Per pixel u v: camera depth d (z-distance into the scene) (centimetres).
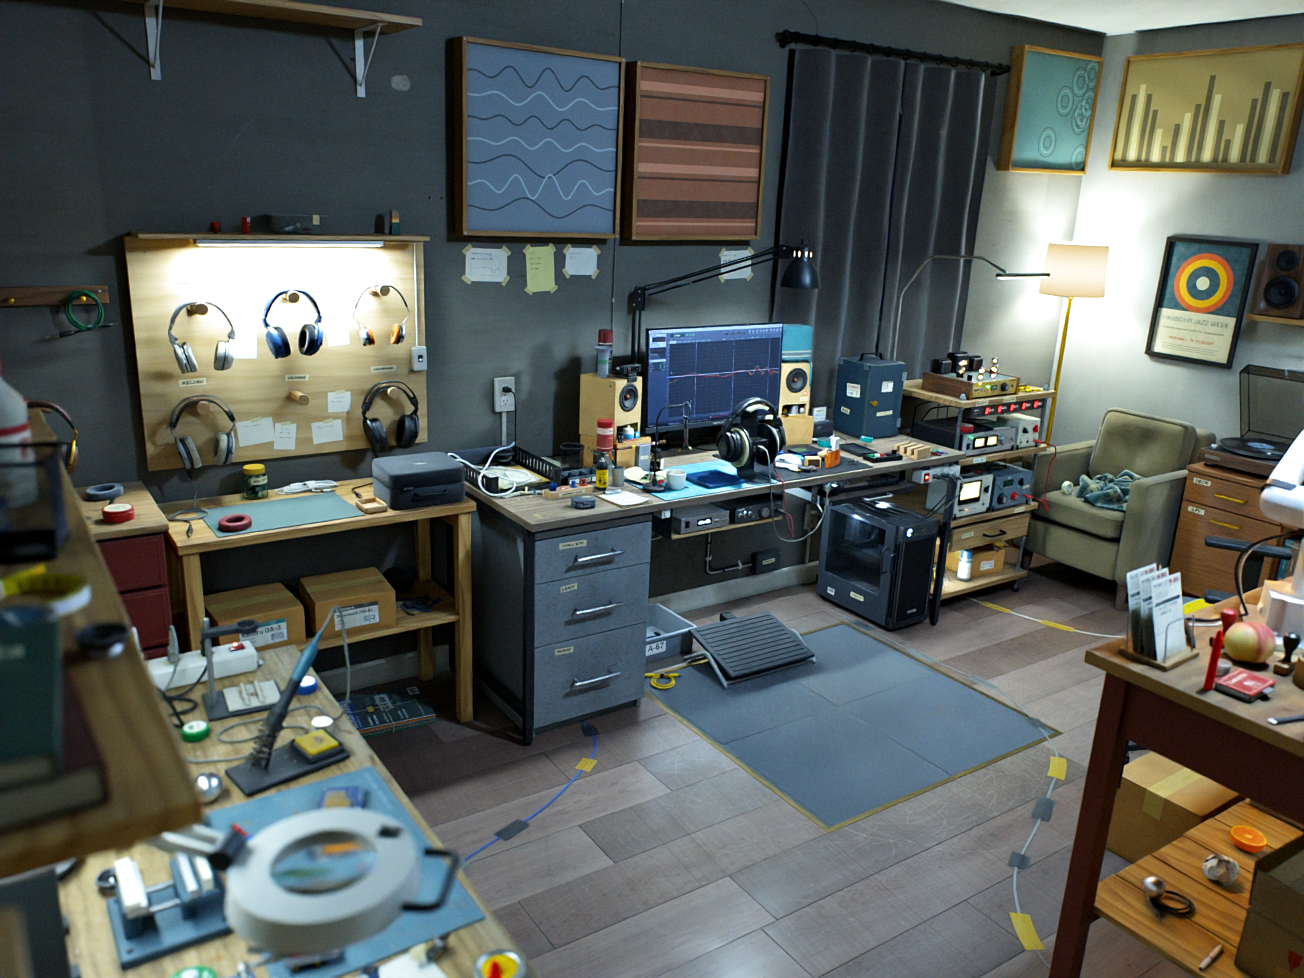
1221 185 440.0
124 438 285.0
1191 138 441.8
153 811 60.1
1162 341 469.7
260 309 293.3
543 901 246.6
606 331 343.5
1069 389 513.5
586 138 333.1
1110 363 493.3
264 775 151.3
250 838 136.8
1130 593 191.9
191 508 287.8
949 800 295.1
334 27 287.6
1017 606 439.4
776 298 400.4
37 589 90.4
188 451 283.8
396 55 299.0
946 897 253.9
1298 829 238.3
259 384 298.6
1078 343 506.1
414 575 332.0
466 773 298.5
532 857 262.7
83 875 130.1
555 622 310.2
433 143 311.9
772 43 372.0
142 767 64.4
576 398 364.8
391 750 308.9
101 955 117.1
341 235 291.6
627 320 368.2
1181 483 429.3
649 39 343.7
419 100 306.2
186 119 273.0
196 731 161.3
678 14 347.4
